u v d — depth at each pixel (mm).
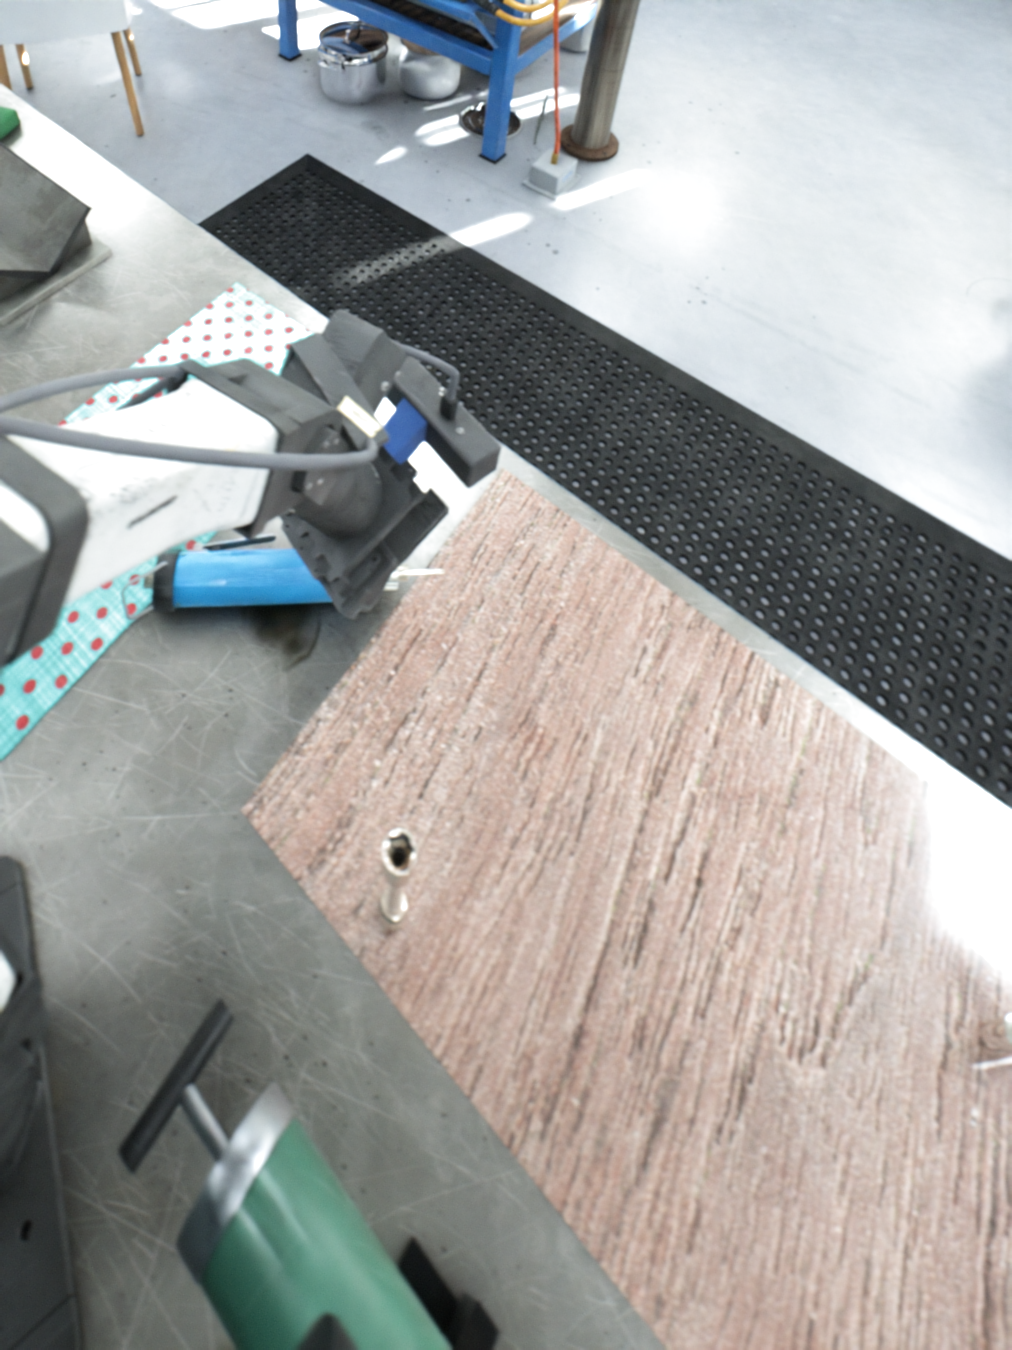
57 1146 400
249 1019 437
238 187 2398
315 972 452
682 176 2514
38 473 270
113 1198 388
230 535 656
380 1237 381
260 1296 309
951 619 1441
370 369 512
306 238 2211
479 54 2384
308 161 2507
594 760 538
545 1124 410
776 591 1471
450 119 2736
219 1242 319
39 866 485
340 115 2735
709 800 522
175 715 552
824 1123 413
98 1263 373
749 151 2637
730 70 3077
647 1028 439
